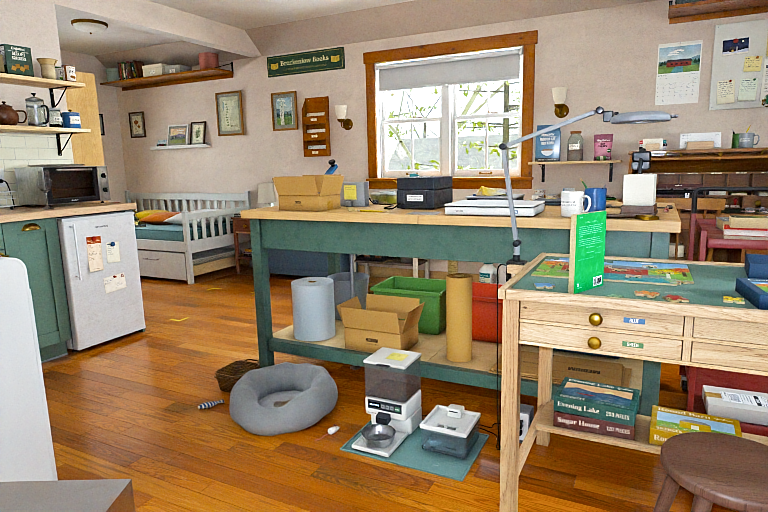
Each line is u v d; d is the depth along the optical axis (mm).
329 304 2840
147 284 5223
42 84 3437
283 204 2679
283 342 2818
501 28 4394
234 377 2633
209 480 1940
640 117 1531
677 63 3874
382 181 5104
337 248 2569
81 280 3242
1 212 3006
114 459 2095
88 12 3828
